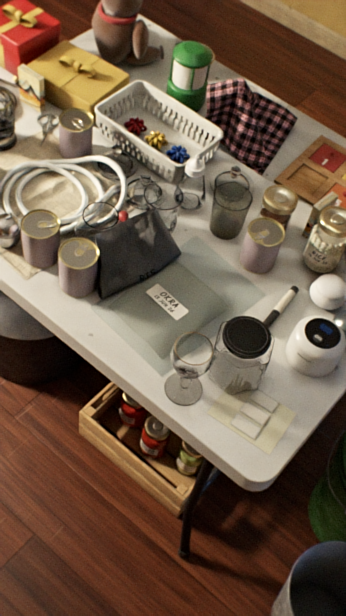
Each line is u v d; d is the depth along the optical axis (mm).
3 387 2065
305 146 1753
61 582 1775
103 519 1877
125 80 1663
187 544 1795
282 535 1905
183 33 3153
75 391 2083
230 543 1877
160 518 1895
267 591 1817
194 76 1685
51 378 2070
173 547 1855
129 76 1670
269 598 1808
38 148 1589
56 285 1380
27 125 1629
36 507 1875
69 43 1714
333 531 1806
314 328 1295
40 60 1665
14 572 1776
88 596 1763
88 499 1903
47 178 1539
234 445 1228
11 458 1945
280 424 1260
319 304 1400
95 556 1820
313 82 3054
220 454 1215
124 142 1573
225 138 1697
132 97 1725
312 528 1921
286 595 1576
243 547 1875
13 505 1872
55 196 1512
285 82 3032
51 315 1340
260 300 1414
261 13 3311
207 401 1271
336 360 1295
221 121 1674
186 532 1757
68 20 3115
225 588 1810
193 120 1615
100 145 1617
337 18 3092
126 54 1811
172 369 1301
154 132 1621
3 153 1568
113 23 1740
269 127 1751
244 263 1447
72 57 1685
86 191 1530
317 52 3182
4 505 1870
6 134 1538
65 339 1347
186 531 1754
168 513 1905
